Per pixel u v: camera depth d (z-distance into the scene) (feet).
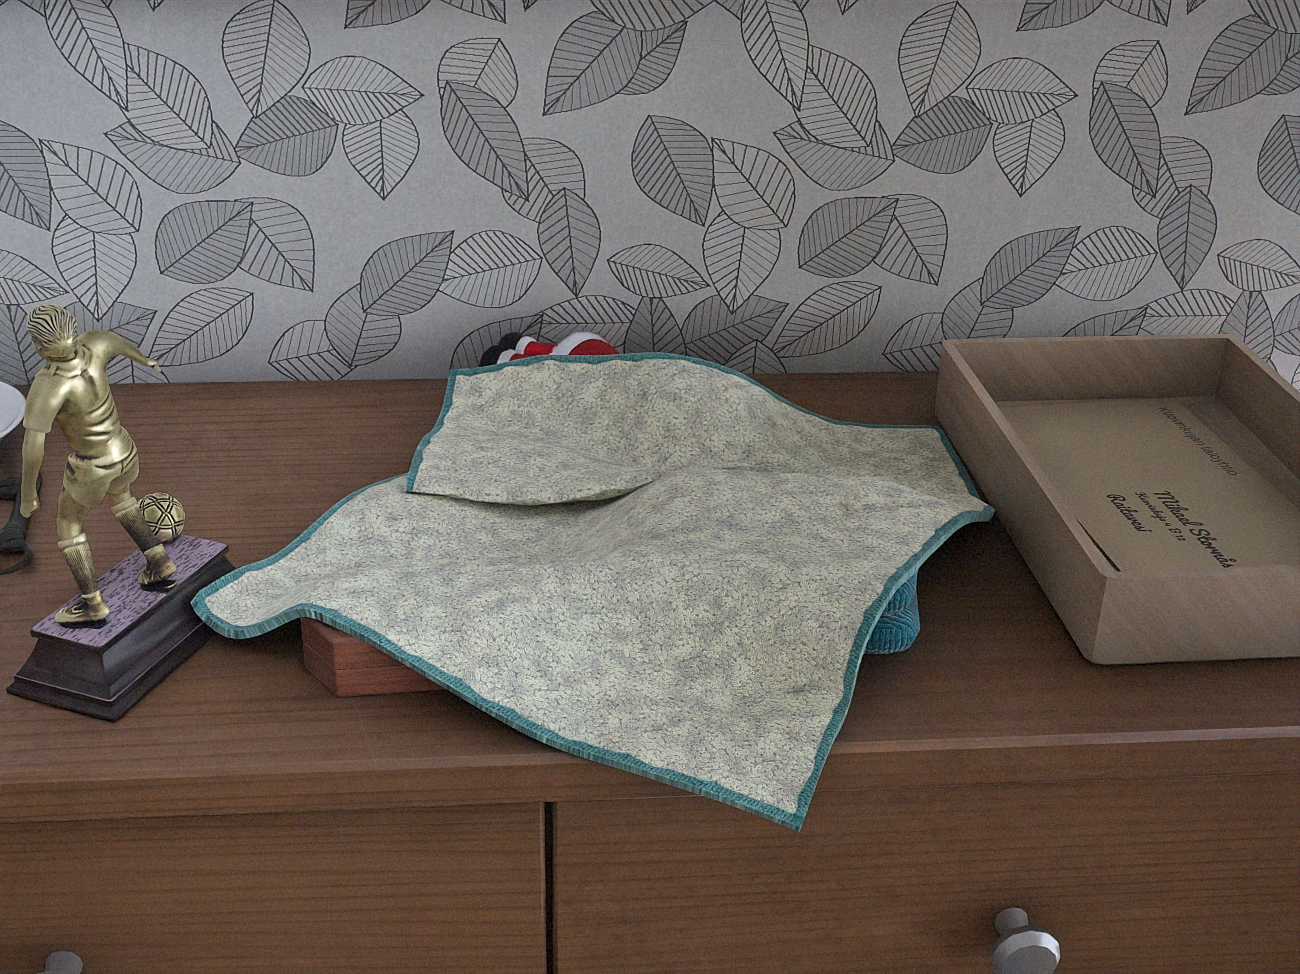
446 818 2.059
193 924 2.106
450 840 2.077
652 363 2.701
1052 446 2.719
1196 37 2.823
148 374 2.952
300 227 2.844
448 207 2.851
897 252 2.967
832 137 2.851
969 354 2.838
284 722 2.030
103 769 1.938
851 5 2.743
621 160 2.837
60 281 2.853
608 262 2.927
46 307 1.893
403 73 2.731
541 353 2.870
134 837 2.029
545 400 2.725
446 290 2.925
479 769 1.977
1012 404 2.891
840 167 2.879
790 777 1.961
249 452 2.706
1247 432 2.806
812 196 2.901
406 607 2.078
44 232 2.808
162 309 2.894
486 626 2.057
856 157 2.873
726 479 2.350
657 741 1.990
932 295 3.015
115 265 2.848
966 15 2.768
